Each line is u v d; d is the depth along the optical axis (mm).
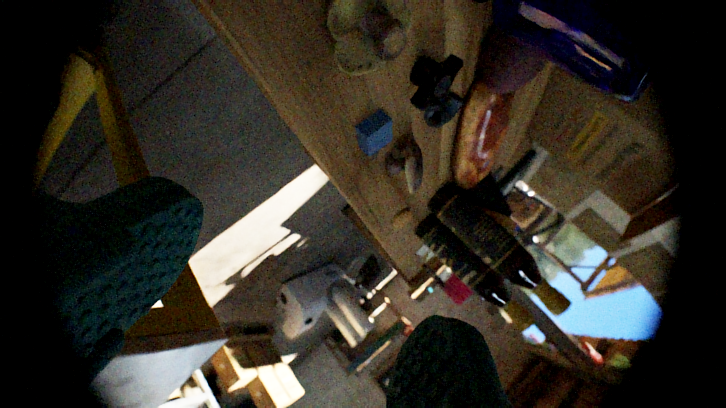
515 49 228
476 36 245
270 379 2262
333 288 2645
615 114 427
